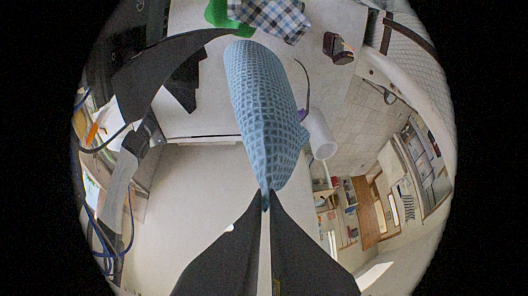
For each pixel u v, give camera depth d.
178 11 0.112
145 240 0.732
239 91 0.119
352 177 3.030
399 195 1.504
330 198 2.794
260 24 0.160
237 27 0.159
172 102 0.269
